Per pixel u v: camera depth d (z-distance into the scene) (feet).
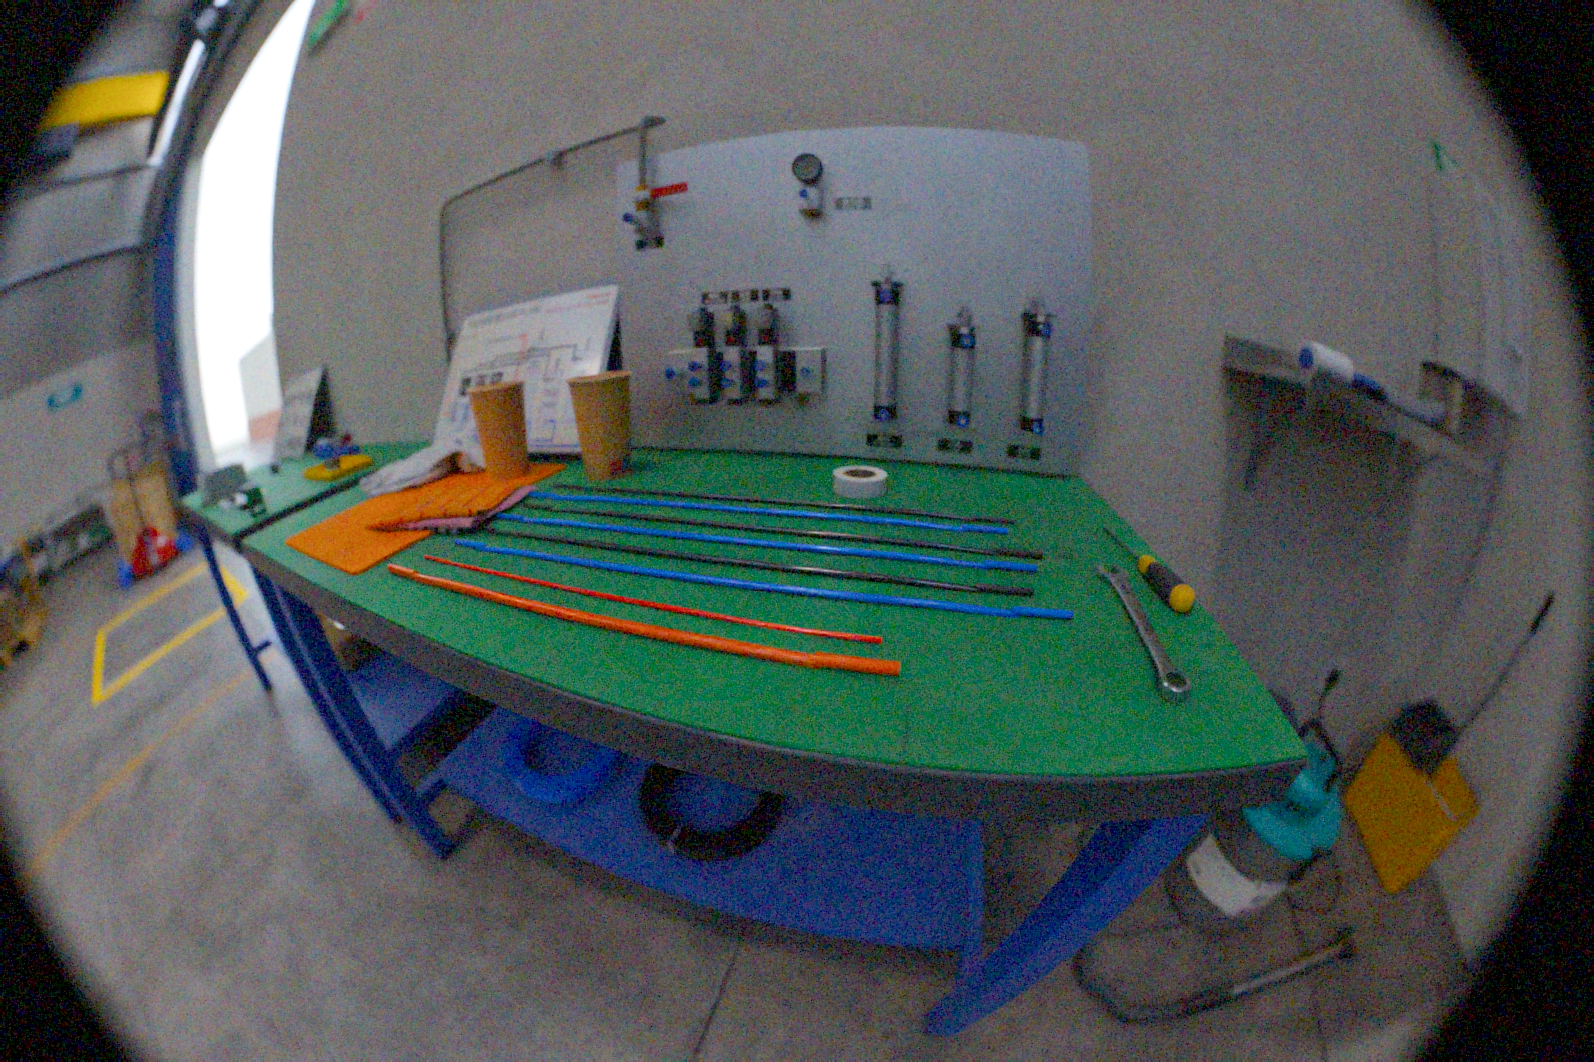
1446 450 0.679
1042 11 1.233
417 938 1.801
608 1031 1.580
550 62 1.940
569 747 3.030
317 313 3.323
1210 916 1.524
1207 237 1.472
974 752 0.639
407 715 3.079
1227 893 1.459
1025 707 0.714
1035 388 1.747
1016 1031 1.447
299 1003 0.897
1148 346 1.814
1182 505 2.024
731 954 2.143
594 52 1.875
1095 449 2.093
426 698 3.306
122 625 3.439
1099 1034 1.239
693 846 2.240
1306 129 0.854
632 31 1.781
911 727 0.702
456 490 1.762
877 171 1.676
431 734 3.610
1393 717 1.652
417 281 2.816
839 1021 1.711
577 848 2.273
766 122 1.908
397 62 2.037
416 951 1.709
